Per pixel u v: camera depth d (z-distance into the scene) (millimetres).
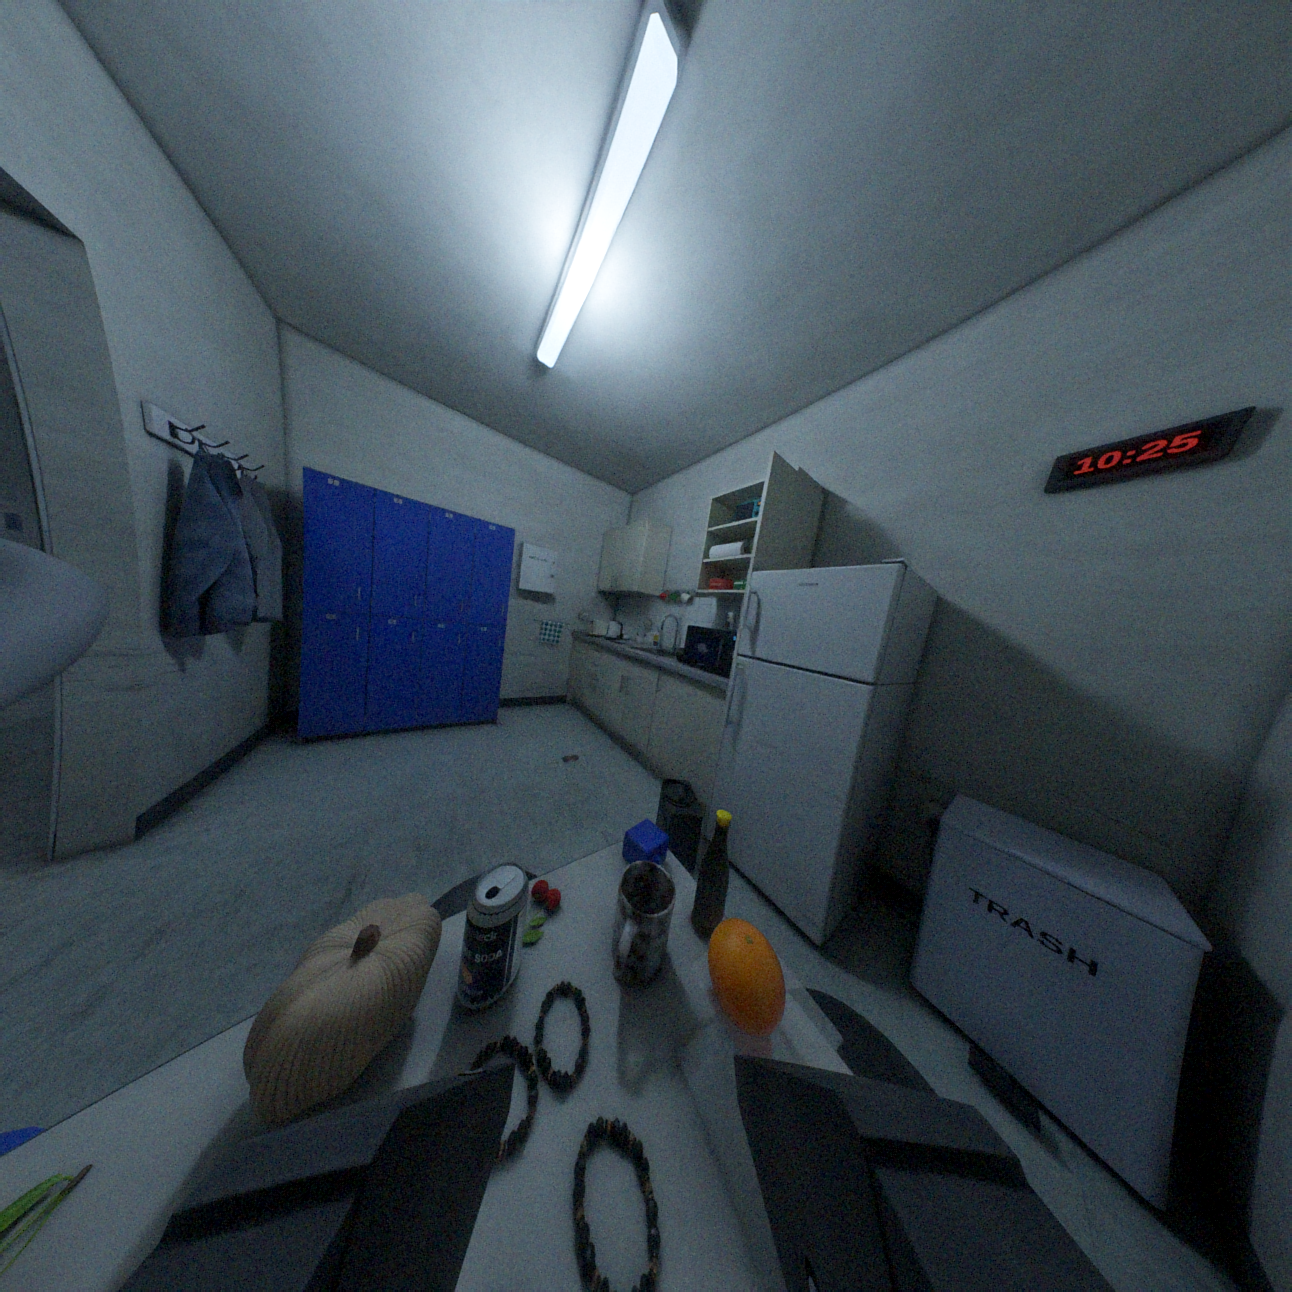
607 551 3406
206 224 1512
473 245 1351
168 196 1352
